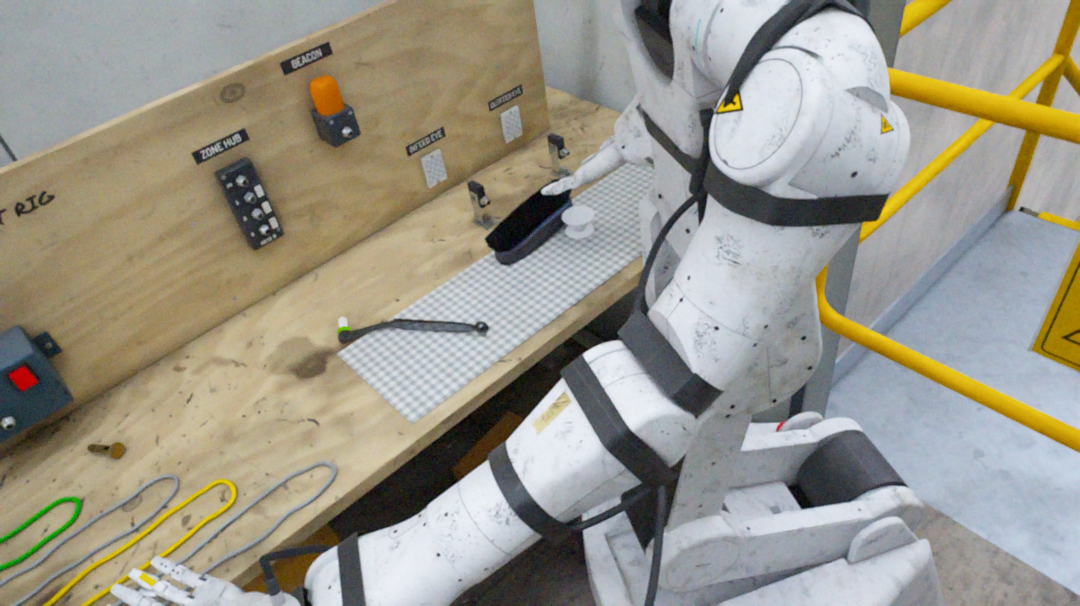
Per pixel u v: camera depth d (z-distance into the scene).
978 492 1.732
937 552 1.641
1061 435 1.173
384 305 1.188
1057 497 1.696
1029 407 1.211
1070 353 1.103
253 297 1.230
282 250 1.228
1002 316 2.113
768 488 1.390
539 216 1.212
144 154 1.019
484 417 2.108
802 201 0.495
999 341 2.049
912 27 1.340
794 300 0.552
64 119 1.172
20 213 0.949
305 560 1.530
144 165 1.025
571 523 0.646
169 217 1.079
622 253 1.198
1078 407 1.860
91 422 1.087
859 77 0.479
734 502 1.350
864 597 1.220
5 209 0.936
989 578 1.584
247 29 1.298
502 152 1.464
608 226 1.255
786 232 0.510
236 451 1.006
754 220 0.513
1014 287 2.188
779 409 1.757
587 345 2.016
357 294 1.219
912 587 1.256
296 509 0.918
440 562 0.617
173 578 0.803
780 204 0.495
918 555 1.259
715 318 0.555
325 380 1.082
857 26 0.495
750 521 1.186
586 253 1.211
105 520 0.952
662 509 0.615
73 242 1.007
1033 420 1.199
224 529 0.916
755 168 0.489
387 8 1.166
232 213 1.142
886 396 1.967
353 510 1.940
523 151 1.478
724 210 0.536
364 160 1.259
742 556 1.191
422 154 1.335
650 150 0.990
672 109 0.707
